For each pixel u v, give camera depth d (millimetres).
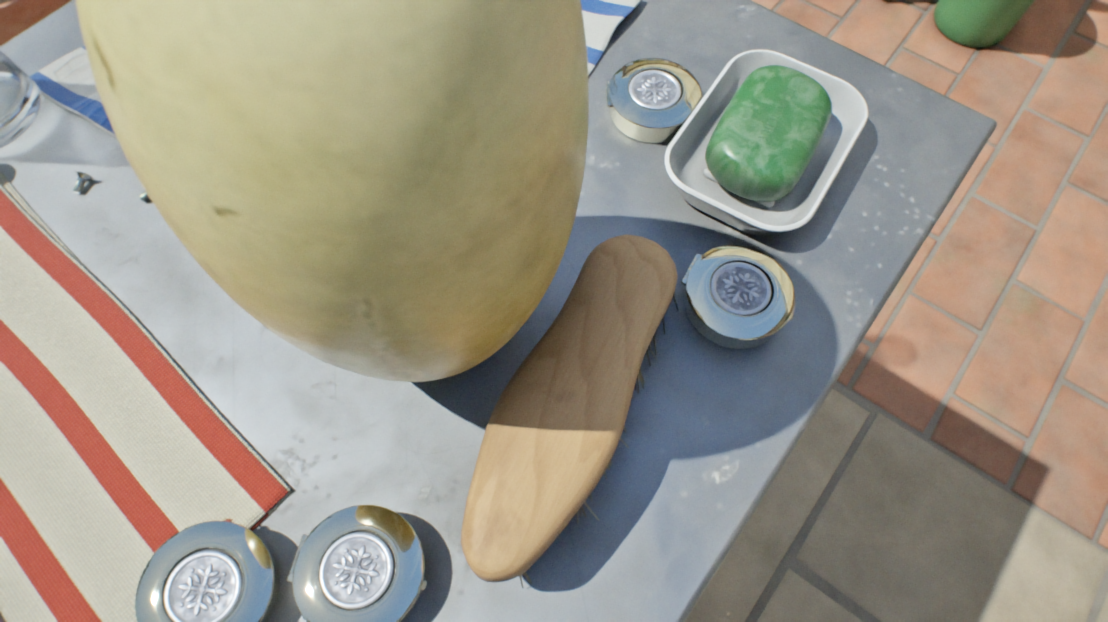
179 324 394
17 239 414
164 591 314
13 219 421
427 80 163
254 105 158
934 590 1111
